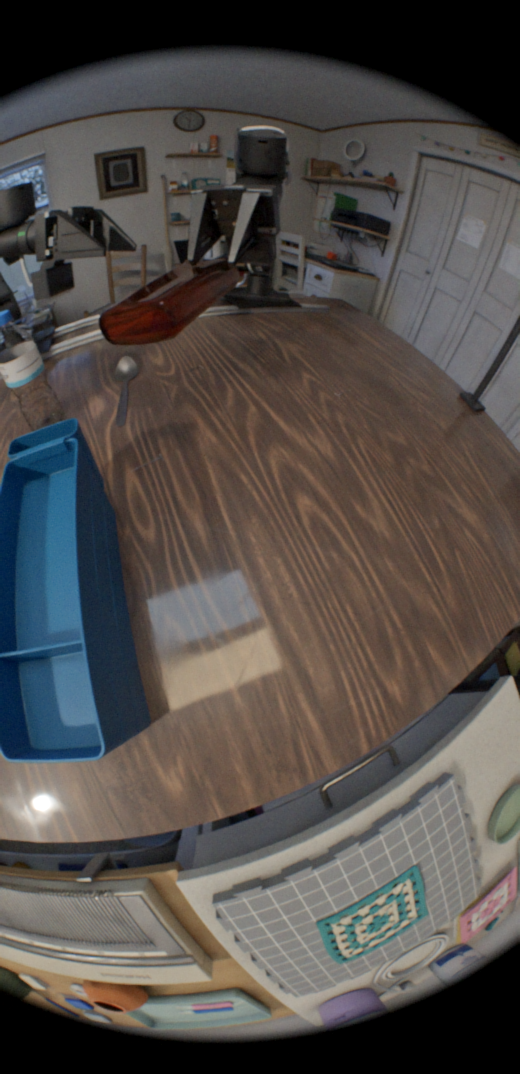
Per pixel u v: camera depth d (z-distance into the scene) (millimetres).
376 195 915
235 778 201
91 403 415
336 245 1630
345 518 319
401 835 159
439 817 161
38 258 201
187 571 288
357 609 271
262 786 197
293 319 590
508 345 307
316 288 1685
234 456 357
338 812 232
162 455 358
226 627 264
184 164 941
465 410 457
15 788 176
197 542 303
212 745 215
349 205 1103
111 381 444
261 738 218
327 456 362
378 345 556
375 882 132
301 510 322
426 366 534
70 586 195
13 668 158
